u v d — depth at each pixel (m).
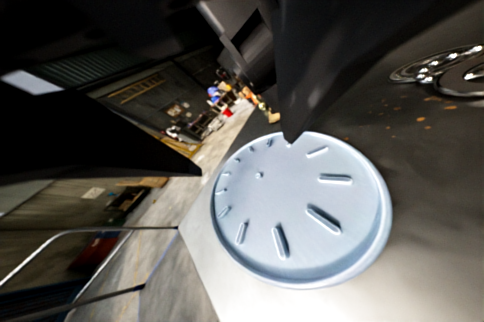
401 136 0.080
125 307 1.007
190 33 6.549
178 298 0.585
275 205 0.101
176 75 5.703
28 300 1.564
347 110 0.125
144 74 4.734
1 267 1.885
